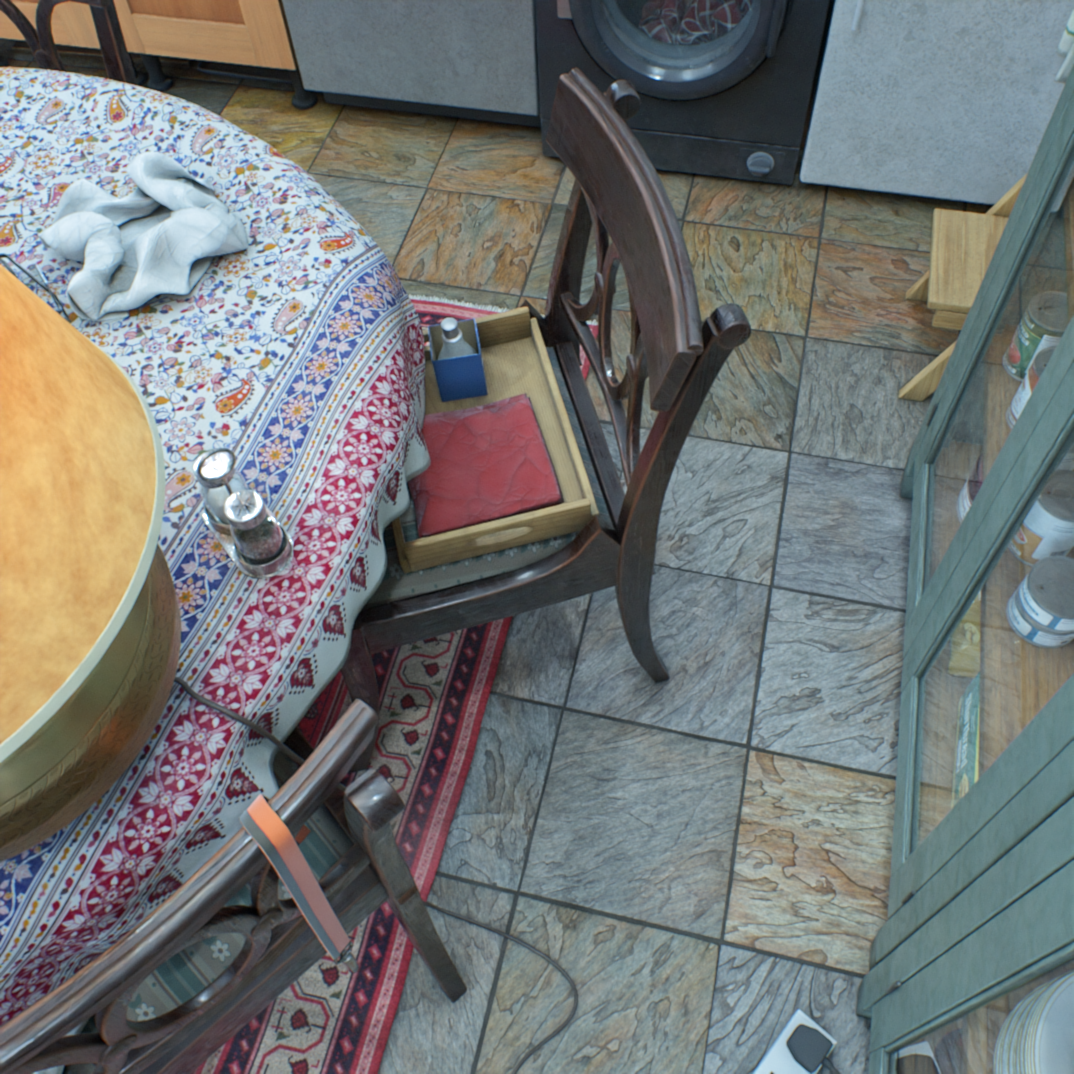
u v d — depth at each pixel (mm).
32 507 577
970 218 1975
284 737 992
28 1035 689
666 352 1045
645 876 1565
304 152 2557
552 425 1432
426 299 2250
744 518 1912
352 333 1152
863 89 2132
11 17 1619
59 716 715
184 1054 1059
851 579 1831
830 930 1512
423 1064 1439
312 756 796
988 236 1946
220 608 982
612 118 1207
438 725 1705
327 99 2634
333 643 1005
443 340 1400
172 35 2487
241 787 917
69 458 607
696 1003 1466
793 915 1525
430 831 1611
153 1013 1063
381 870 1082
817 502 1924
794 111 2231
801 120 2244
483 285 2274
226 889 743
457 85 2405
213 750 901
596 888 1559
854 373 2091
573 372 1538
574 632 1796
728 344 1053
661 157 2409
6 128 1411
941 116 2140
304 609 975
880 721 1685
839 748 1663
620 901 1547
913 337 2137
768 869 1563
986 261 1910
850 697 1710
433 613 1336
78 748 728
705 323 1055
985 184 2243
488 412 1434
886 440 1995
